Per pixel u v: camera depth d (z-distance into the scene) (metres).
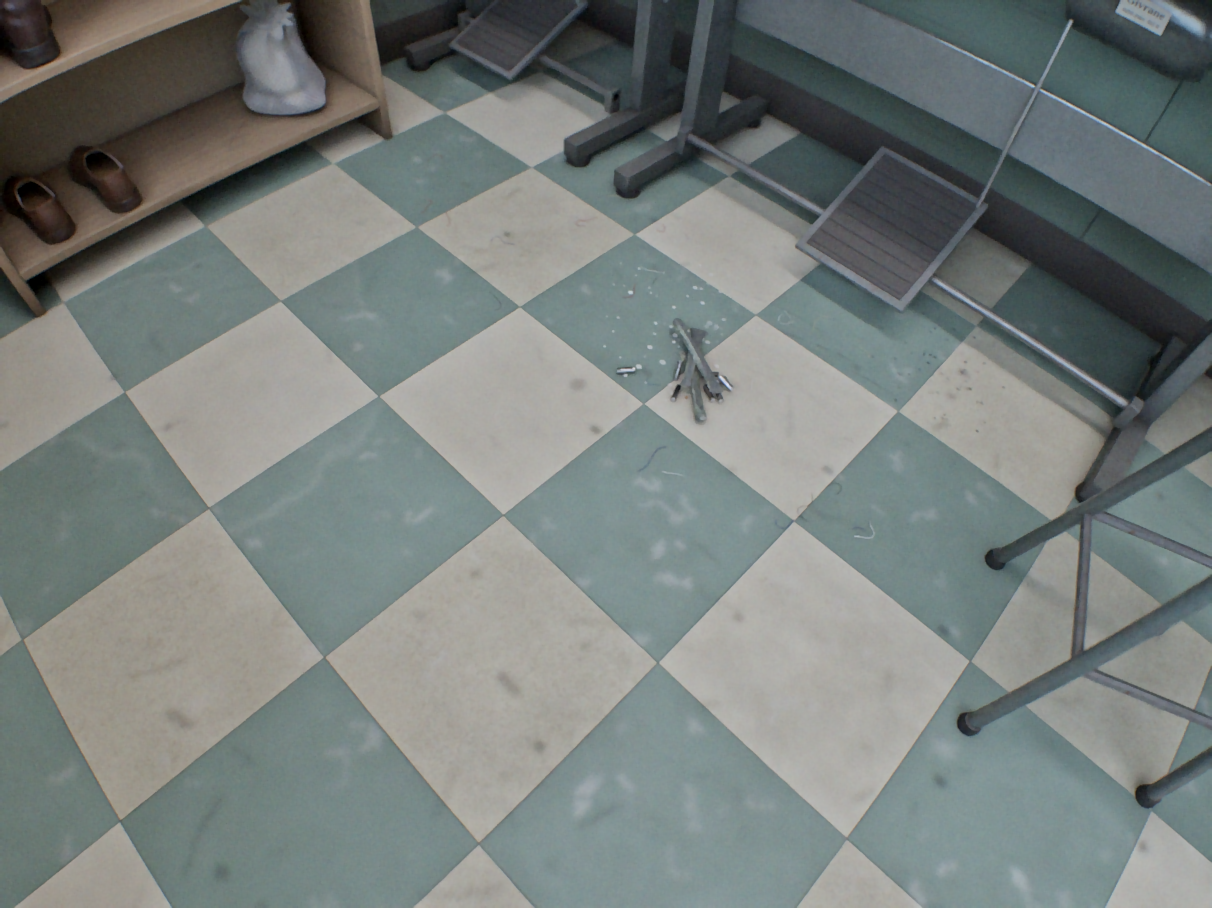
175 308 1.210
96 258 1.278
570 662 0.897
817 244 1.246
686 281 1.310
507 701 0.866
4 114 1.152
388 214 1.377
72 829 0.742
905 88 1.150
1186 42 0.795
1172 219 0.960
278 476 1.028
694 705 0.875
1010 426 1.157
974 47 1.240
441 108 1.607
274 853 0.752
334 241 1.325
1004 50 1.205
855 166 1.563
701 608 0.948
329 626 0.906
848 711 0.879
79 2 1.083
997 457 1.118
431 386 1.138
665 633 0.925
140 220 1.345
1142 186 0.966
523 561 0.973
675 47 1.734
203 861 0.740
